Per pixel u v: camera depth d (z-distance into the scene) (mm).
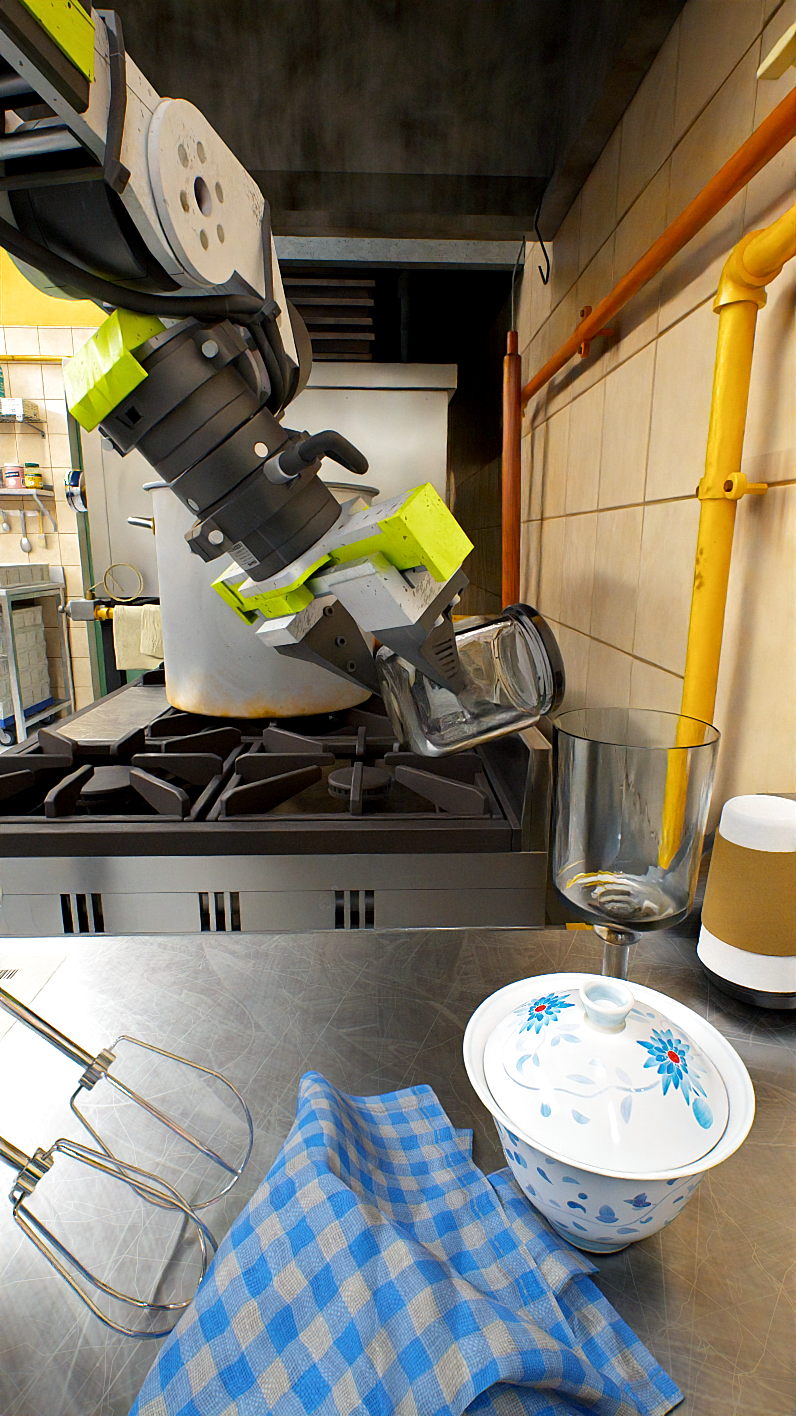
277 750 908
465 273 2768
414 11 1230
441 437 1681
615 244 1009
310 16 1228
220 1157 282
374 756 951
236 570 392
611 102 944
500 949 438
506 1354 181
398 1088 326
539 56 1265
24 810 880
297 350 345
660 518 848
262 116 1295
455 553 277
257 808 703
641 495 910
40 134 216
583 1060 234
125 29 1229
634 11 801
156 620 1691
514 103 1297
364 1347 190
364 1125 292
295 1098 320
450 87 1283
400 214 1321
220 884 664
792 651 577
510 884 675
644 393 899
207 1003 385
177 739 858
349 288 1673
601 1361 214
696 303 750
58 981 404
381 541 282
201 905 675
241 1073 335
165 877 660
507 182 1354
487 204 1361
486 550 2254
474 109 1300
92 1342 222
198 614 934
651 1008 266
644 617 901
